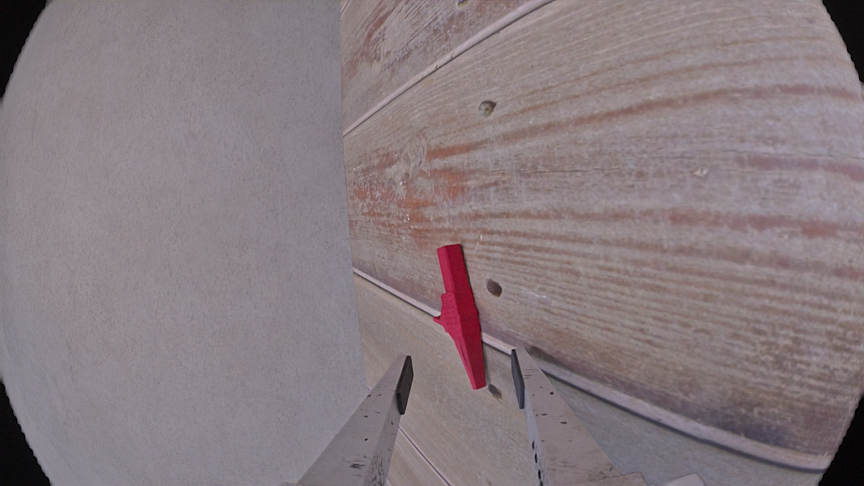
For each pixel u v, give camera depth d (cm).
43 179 54.4
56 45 47.4
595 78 12.0
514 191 17.1
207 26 74.9
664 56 9.3
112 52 61.4
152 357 75.2
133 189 70.9
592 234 13.3
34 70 43.1
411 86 25.4
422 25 22.9
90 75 58.8
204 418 82.6
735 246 8.2
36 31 35.2
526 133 15.8
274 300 92.1
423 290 27.3
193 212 79.9
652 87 10.0
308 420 98.3
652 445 10.9
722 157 8.3
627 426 12.0
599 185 12.7
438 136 22.8
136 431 71.1
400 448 38.1
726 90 7.7
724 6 6.8
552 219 15.1
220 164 82.3
